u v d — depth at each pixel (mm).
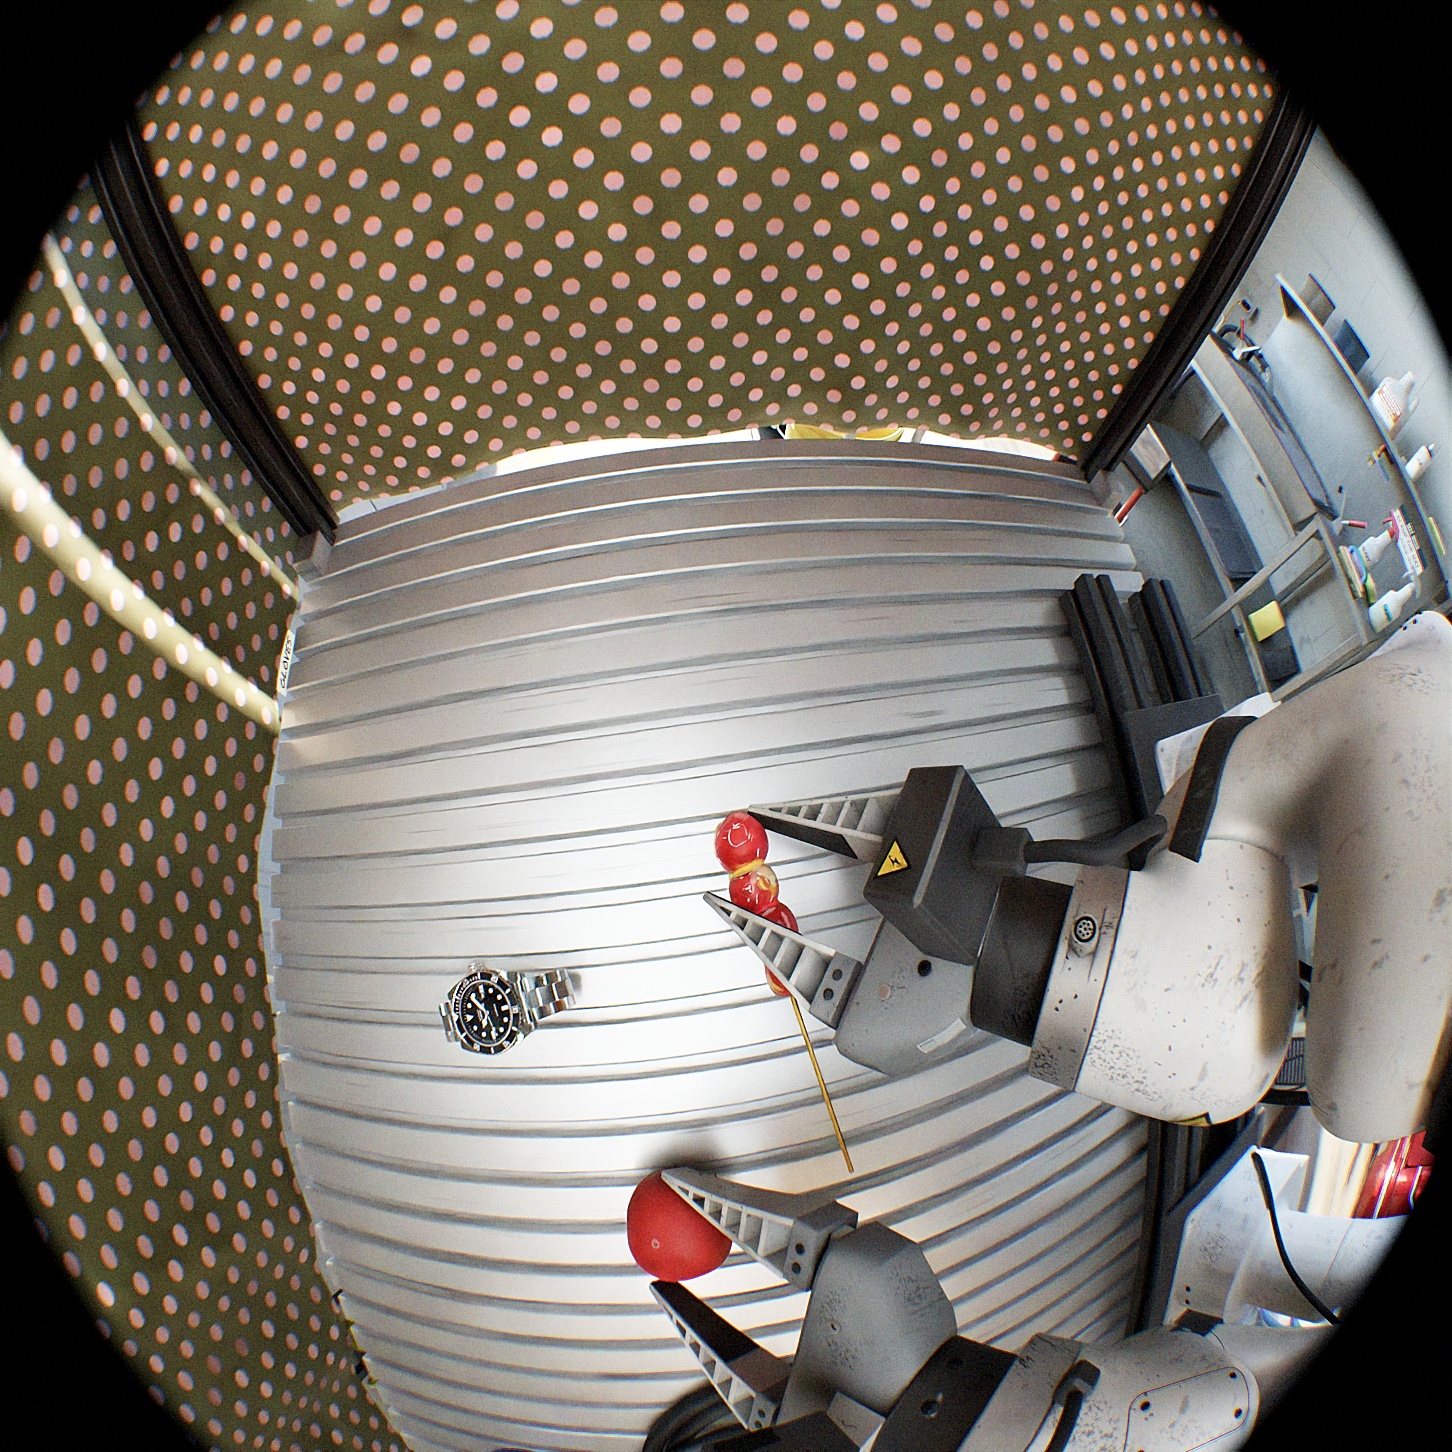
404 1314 204
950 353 356
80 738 117
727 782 332
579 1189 253
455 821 315
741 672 354
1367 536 670
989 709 356
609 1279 233
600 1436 180
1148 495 1768
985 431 434
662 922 305
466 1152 253
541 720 337
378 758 328
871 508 403
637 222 241
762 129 190
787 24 125
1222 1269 125
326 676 339
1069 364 351
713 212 239
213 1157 151
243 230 127
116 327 81
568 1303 233
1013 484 429
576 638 369
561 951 297
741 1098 277
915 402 408
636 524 385
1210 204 136
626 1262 238
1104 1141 271
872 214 245
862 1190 259
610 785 340
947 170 205
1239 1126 215
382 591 363
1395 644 88
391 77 101
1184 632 350
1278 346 840
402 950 288
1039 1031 137
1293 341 737
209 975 205
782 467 422
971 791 146
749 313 316
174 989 167
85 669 118
